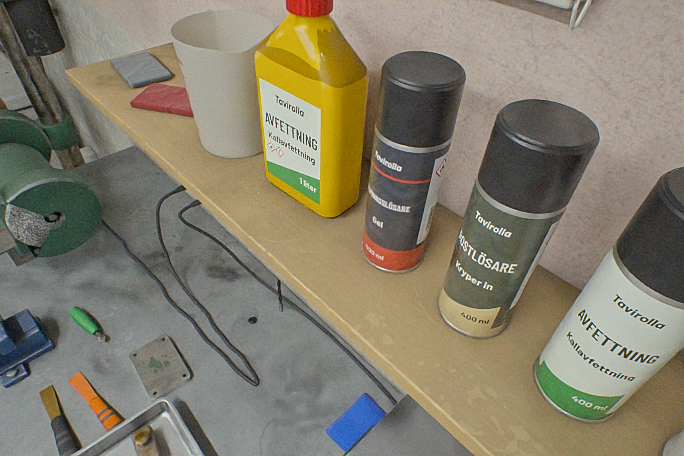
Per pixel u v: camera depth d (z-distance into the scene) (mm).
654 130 336
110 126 1493
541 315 423
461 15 405
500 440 339
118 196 1210
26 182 862
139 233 1115
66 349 884
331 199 480
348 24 509
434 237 491
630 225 267
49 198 893
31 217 905
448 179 508
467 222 342
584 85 357
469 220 339
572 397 339
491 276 345
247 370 865
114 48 1112
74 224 959
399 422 530
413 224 406
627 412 359
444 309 408
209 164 570
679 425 354
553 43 359
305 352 897
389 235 417
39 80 1344
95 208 974
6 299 962
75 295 975
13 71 1789
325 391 841
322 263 458
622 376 303
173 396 824
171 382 830
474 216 330
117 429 746
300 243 477
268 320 948
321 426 795
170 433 775
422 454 505
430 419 534
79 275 1015
